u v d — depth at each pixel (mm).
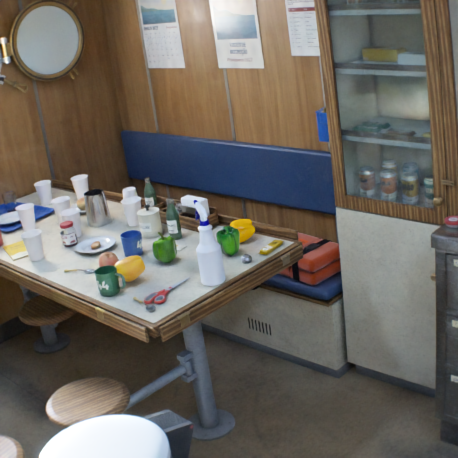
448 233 2188
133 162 4181
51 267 2774
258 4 3169
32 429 2993
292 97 3225
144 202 3322
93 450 1718
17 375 3455
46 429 2985
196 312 2309
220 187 3714
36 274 2727
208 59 3518
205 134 3726
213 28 3413
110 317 2342
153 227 2916
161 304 2345
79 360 3535
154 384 2611
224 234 2603
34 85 3741
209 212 2949
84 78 3971
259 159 3444
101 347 3637
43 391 3288
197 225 2909
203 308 2330
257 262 2558
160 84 3842
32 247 2833
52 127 3870
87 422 1850
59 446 1752
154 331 2207
